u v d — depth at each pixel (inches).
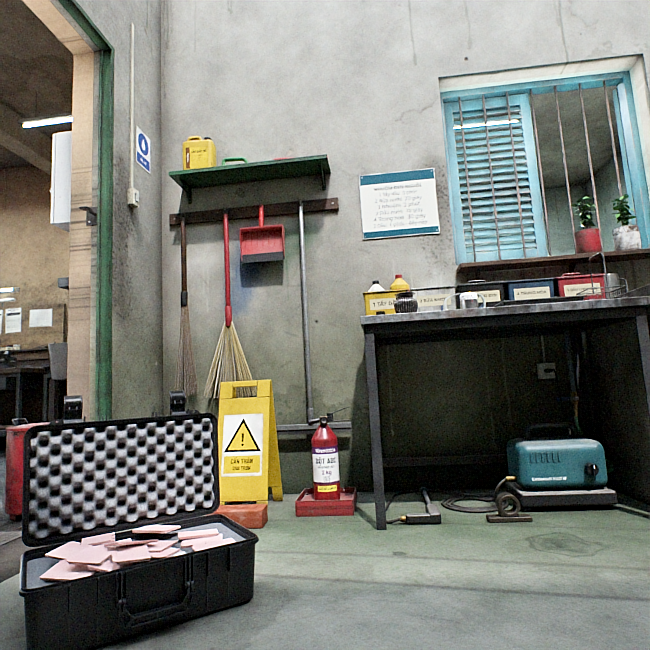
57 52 159.06
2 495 100.37
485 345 87.16
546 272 87.39
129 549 41.91
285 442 89.50
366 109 95.60
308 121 96.83
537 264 85.11
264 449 75.18
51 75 170.28
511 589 43.79
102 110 81.28
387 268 91.14
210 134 99.20
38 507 46.03
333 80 97.26
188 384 91.81
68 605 36.08
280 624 39.63
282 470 88.94
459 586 45.07
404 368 88.46
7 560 58.94
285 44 99.60
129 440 51.10
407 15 97.00
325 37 98.66
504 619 38.43
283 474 88.83
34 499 45.89
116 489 49.68
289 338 91.83
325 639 36.90
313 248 93.43
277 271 93.77
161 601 39.71
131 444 50.73
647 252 80.58
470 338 86.90
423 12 96.65
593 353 82.54
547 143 200.58
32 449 46.16
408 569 49.86
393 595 43.94
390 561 52.37
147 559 40.09
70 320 78.22
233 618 41.10
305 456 88.73
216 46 101.57
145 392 86.55
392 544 57.84
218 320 94.04
